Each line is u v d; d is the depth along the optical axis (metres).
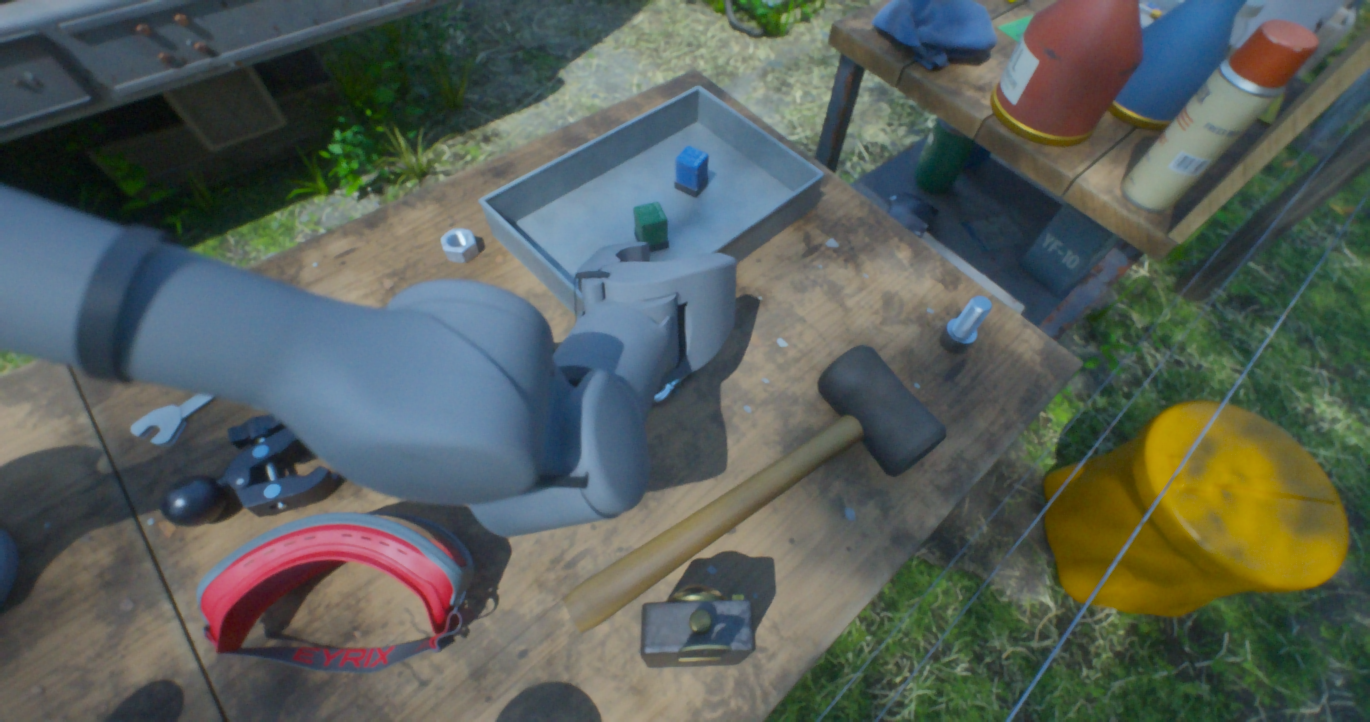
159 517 0.443
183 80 1.302
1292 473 1.075
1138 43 0.696
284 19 1.351
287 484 0.439
